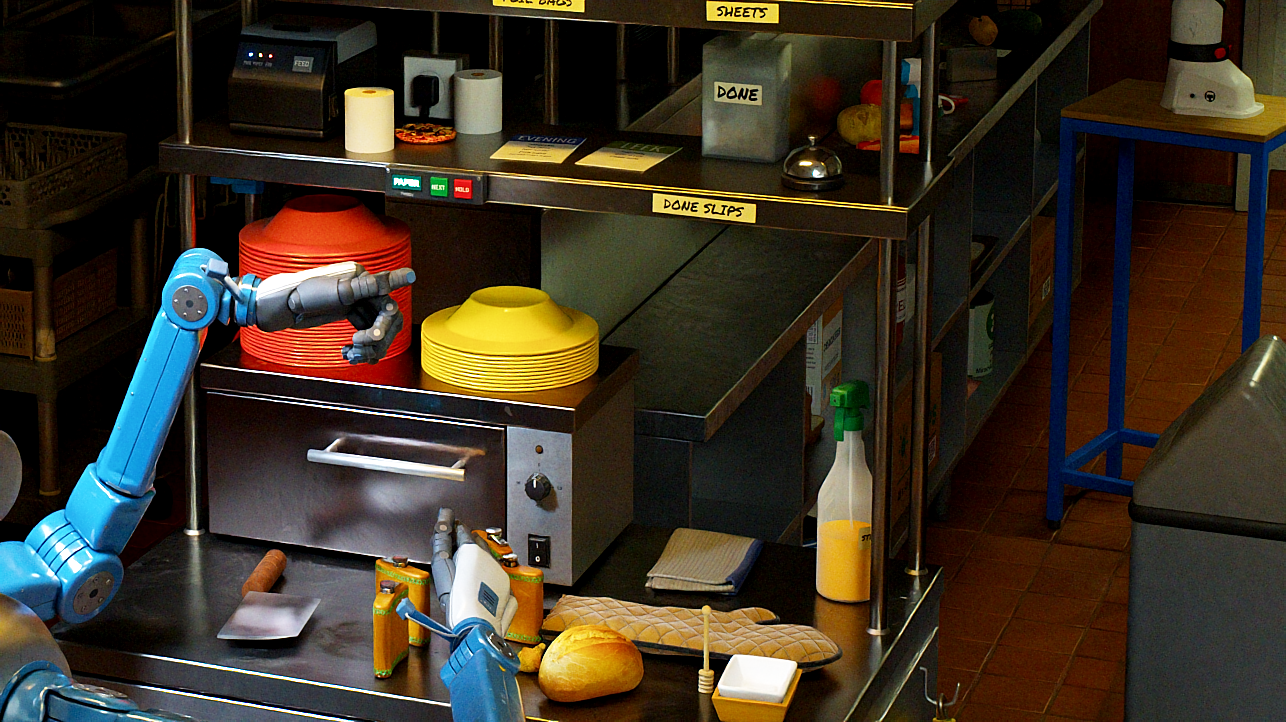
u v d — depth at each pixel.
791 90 6.872
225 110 4.966
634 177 4.494
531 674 4.348
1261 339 5.868
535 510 4.616
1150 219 10.085
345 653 4.436
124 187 7.336
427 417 4.668
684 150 4.636
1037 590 7.144
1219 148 7.089
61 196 7.336
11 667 3.830
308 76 4.738
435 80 4.816
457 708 4.035
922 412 4.608
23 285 7.368
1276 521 5.625
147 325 7.637
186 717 3.806
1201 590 5.708
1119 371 7.701
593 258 5.682
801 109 6.962
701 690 4.271
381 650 4.337
